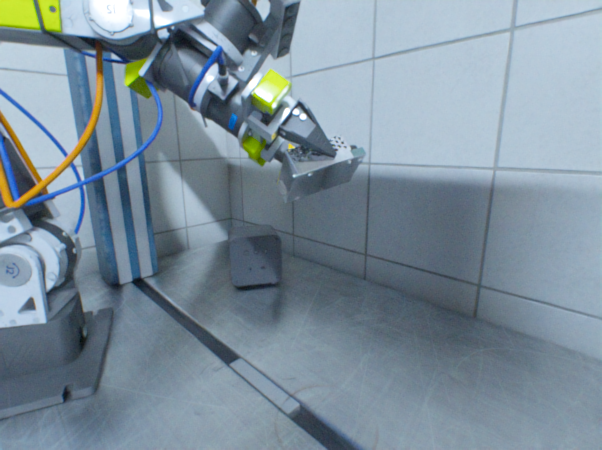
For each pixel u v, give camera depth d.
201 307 0.498
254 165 0.814
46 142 0.607
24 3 0.275
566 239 0.393
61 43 0.310
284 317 0.466
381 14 0.510
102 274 0.602
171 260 0.701
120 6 0.282
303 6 0.617
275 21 0.358
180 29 0.322
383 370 0.354
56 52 0.596
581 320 0.396
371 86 0.546
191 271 0.639
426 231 0.521
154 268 0.622
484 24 0.415
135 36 0.295
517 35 0.392
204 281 0.592
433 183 0.499
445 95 0.464
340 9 0.561
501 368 0.353
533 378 0.337
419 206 0.522
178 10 0.293
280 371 0.356
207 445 0.269
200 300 0.520
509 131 0.416
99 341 0.398
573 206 0.383
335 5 0.567
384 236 0.579
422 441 0.269
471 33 0.427
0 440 0.274
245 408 0.306
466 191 0.467
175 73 0.320
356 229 0.621
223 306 0.500
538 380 0.334
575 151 0.373
